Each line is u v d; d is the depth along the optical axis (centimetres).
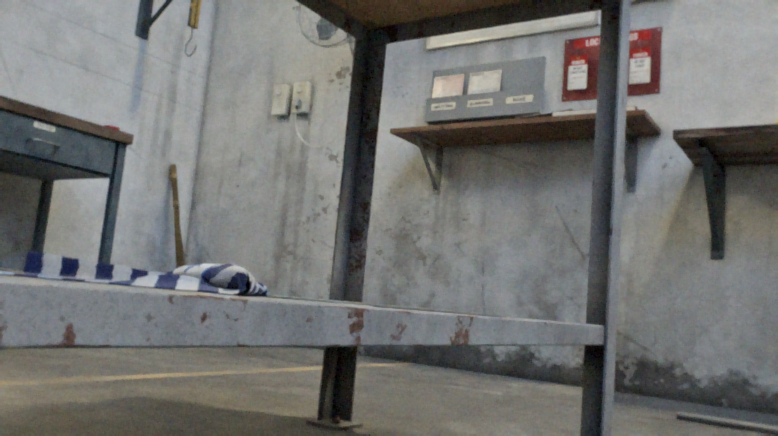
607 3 120.2
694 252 244.2
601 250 114.4
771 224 232.5
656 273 250.0
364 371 242.3
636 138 261.3
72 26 331.9
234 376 195.7
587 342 100.4
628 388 249.0
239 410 141.2
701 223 244.5
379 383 210.4
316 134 349.8
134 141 361.3
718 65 249.8
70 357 205.6
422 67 320.8
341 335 50.4
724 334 234.9
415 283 304.3
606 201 115.3
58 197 326.1
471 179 297.4
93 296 33.6
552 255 272.3
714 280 239.3
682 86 255.5
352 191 143.9
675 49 259.1
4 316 30.0
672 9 262.1
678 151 252.6
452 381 235.4
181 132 387.3
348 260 142.4
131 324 35.4
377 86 145.5
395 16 141.1
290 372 218.4
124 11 356.1
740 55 246.3
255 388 175.3
